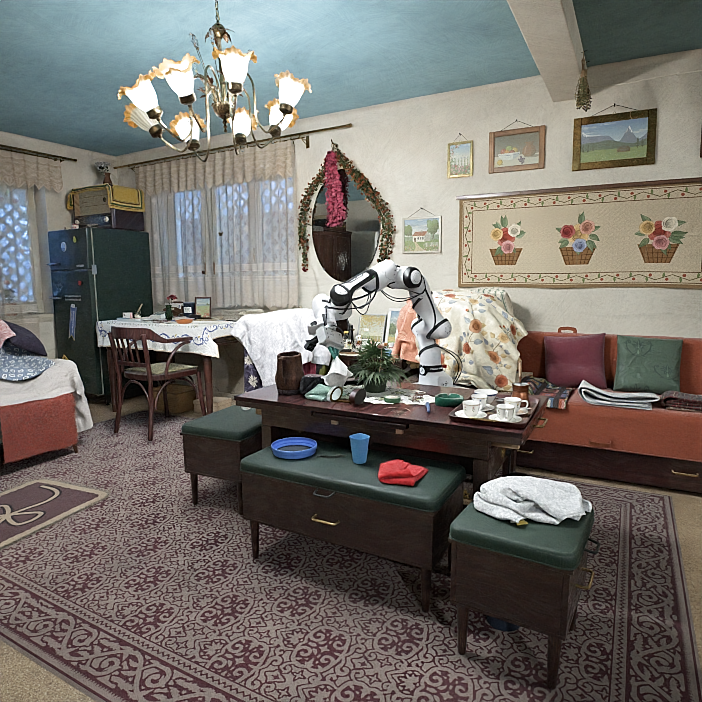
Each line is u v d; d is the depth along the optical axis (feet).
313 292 13.908
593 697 4.293
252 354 10.792
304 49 9.229
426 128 11.850
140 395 15.990
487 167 11.303
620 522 7.458
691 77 9.299
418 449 6.521
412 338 10.317
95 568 6.366
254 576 6.204
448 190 11.788
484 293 10.949
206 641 5.058
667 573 6.119
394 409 6.476
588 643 4.958
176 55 9.375
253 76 10.439
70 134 14.237
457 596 4.721
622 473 8.785
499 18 8.126
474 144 11.374
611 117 9.974
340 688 4.453
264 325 10.599
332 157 12.730
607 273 10.402
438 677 4.567
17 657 4.821
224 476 7.814
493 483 5.116
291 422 7.034
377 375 7.129
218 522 7.618
